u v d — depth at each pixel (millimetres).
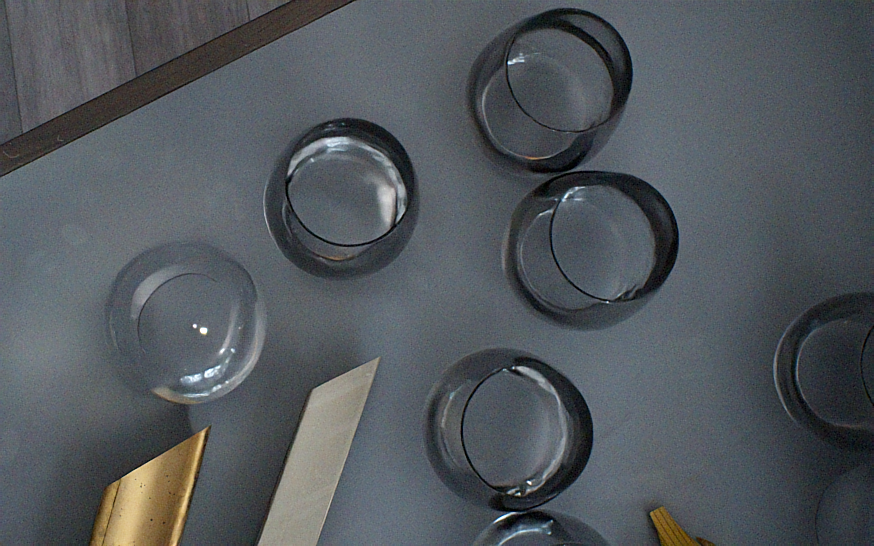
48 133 666
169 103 669
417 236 659
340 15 677
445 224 660
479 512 639
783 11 678
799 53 675
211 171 664
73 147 665
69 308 653
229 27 1565
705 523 639
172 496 621
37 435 643
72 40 1561
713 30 677
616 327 653
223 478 641
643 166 665
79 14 1566
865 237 661
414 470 642
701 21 677
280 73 672
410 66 673
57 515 637
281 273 656
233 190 662
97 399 646
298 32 675
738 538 638
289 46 674
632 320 654
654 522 633
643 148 667
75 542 635
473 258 658
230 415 645
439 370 649
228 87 670
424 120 668
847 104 671
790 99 671
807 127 669
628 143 667
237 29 675
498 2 678
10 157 664
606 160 666
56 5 1567
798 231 661
